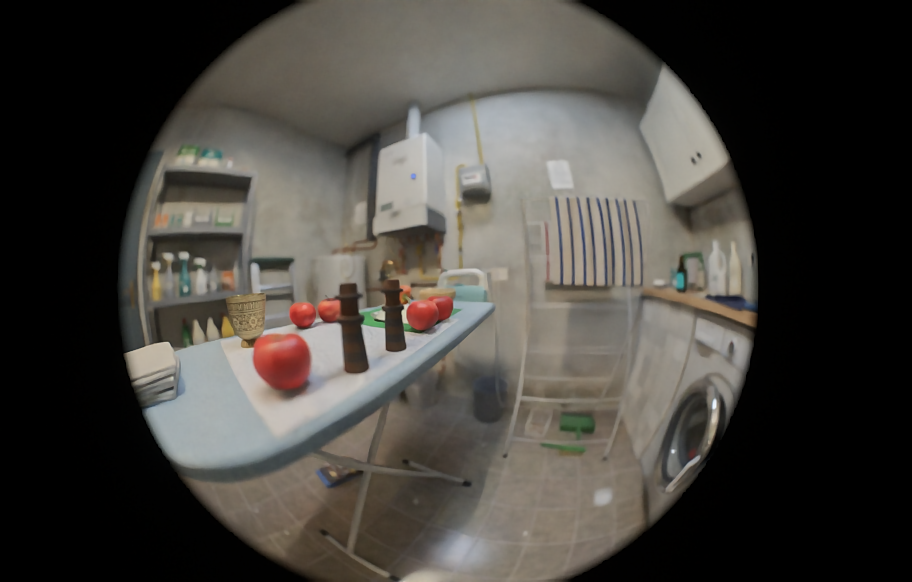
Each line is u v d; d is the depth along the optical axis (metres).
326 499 0.425
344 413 0.134
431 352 0.275
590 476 0.441
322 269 1.362
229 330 0.805
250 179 0.865
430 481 0.648
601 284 0.585
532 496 0.464
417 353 0.264
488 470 0.695
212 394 0.083
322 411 0.123
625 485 0.250
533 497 0.457
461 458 0.805
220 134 0.502
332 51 0.473
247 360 0.177
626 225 0.512
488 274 0.768
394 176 1.222
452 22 0.368
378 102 1.192
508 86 0.979
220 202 0.758
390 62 0.737
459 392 1.454
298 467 0.564
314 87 0.782
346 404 0.142
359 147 1.718
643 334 0.752
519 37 0.416
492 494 0.533
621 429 0.645
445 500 0.526
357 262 1.507
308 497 0.395
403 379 0.209
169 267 0.349
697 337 0.248
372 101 1.164
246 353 0.197
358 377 0.188
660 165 0.508
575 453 0.625
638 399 0.626
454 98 1.211
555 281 0.678
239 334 0.206
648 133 0.472
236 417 0.076
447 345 0.318
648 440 0.355
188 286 0.507
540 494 0.461
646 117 0.385
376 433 0.435
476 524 0.371
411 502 0.510
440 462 0.782
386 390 0.183
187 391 0.059
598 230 0.575
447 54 0.691
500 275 1.249
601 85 0.563
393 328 0.264
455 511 0.457
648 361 0.637
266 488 0.315
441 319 0.434
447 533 0.333
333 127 1.405
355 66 0.702
